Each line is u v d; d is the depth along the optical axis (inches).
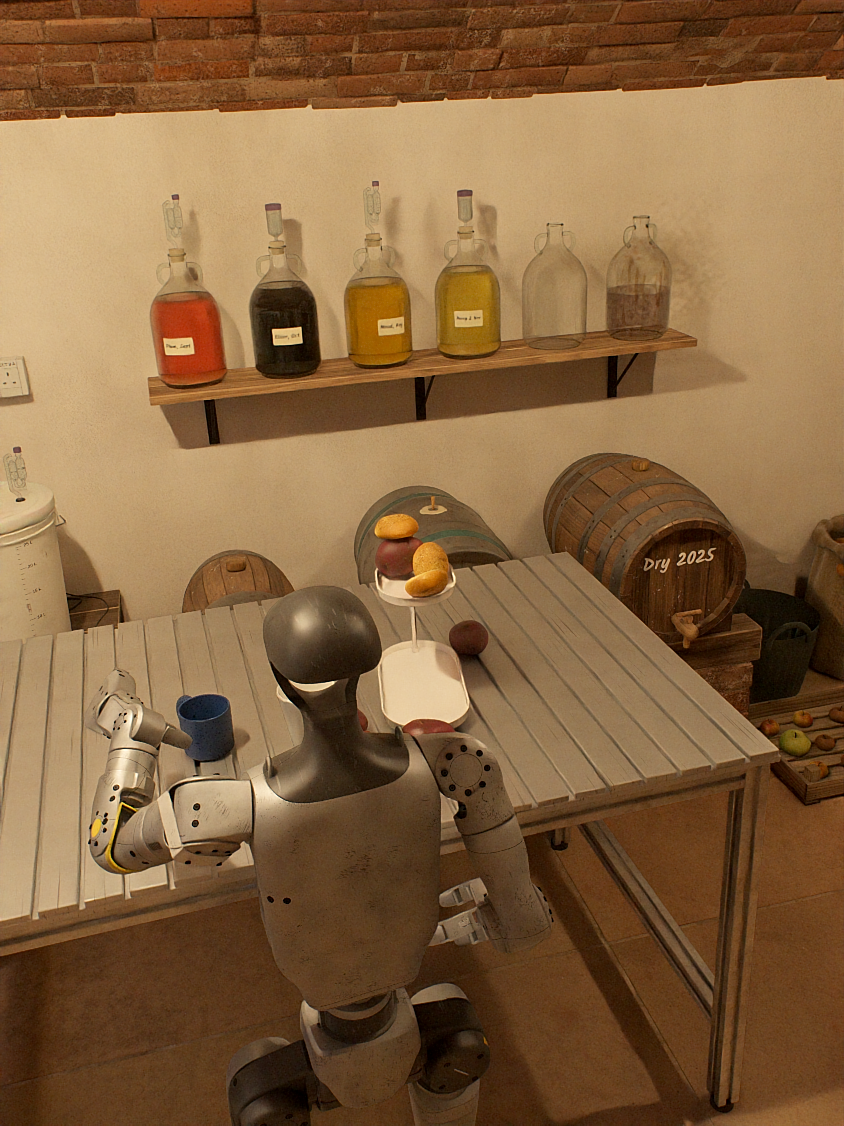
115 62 93.72
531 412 121.68
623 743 67.61
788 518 136.17
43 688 77.50
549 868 104.02
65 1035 88.33
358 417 116.75
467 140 108.52
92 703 57.24
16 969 95.33
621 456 118.27
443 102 106.56
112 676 57.17
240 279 108.12
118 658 82.14
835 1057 82.98
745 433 129.81
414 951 47.41
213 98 100.05
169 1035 87.74
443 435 120.05
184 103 100.14
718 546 107.43
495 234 112.87
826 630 131.55
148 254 105.06
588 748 67.28
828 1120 78.13
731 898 71.31
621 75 108.42
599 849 93.88
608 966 92.26
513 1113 79.66
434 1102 55.18
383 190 108.31
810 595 134.34
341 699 44.83
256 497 117.32
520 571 92.29
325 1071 48.88
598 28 100.54
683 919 96.96
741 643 114.12
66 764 68.40
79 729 72.16
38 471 110.38
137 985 92.84
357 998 47.48
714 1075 78.74
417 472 120.97
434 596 68.76
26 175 99.84
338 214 108.10
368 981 47.24
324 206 107.47
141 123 100.57
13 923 55.91
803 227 121.41
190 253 105.99
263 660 79.78
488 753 45.96
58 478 111.16
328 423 116.16
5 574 94.31
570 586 89.07
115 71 94.65
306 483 118.15
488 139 109.01
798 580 140.33
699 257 119.63
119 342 107.52
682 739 67.74
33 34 88.61
